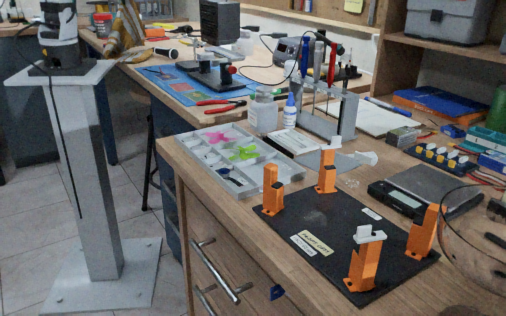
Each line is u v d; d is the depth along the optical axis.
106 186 1.263
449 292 0.408
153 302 1.308
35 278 1.394
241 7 1.760
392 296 0.401
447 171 0.641
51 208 1.781
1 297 1.314
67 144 1.122
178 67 1.192
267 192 0.508
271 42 1.464
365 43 1.211
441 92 0.963
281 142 0.716
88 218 1.247
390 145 0.731
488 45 0.806
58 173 2.067
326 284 0.415
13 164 2.145
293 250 0.462
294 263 0.442
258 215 0.524
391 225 0.498
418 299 0.399
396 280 0.412
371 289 0.397
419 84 1.085
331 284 0.415
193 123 0.864
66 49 1.013
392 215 0.530
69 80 0.979
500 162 0.636
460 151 0.714
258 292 0.592
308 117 0.829
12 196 1.862
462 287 0.414
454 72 0.992
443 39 0.810
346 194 0.563
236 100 0.947
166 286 1.373
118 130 2.592
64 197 1.864
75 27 1.045
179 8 2.340
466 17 0.760
